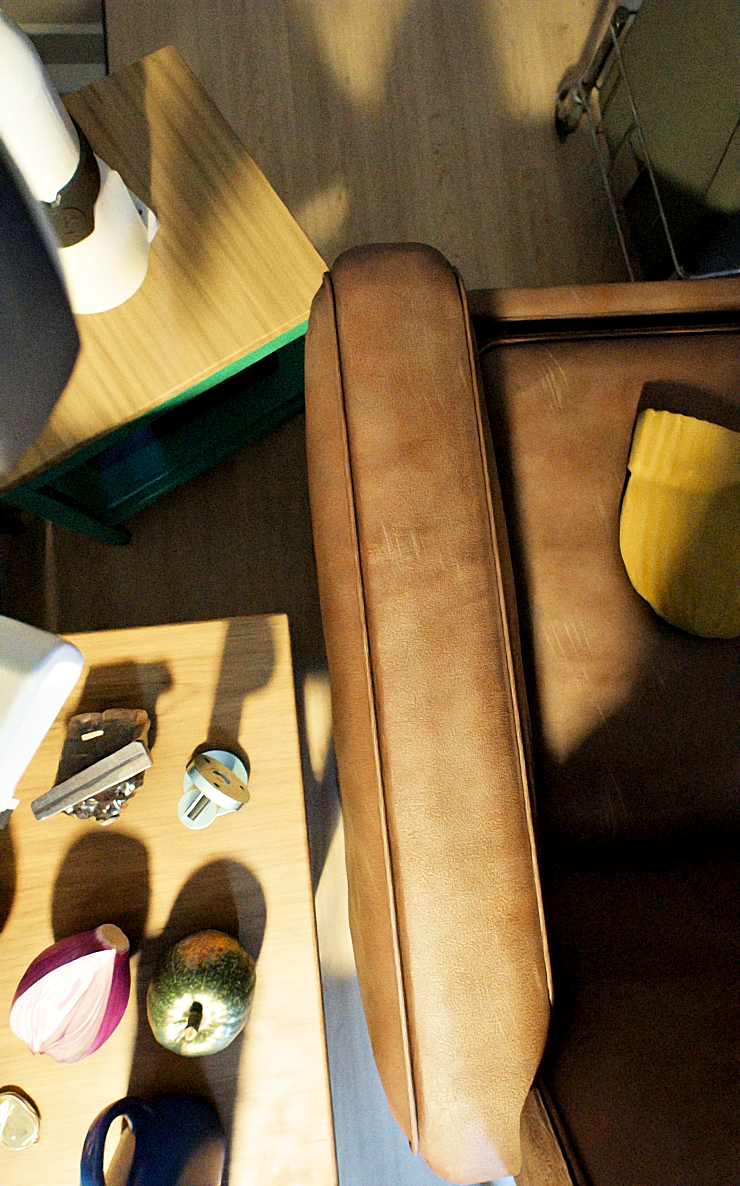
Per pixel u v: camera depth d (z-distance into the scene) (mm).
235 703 414
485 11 1142
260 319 627
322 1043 395
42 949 386
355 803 423
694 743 537
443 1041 366
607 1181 307
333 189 1072
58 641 215
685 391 582
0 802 230
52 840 394
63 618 946
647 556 531
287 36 1098
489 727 390
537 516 553
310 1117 389
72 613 948
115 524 856
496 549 420
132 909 394
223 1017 347
